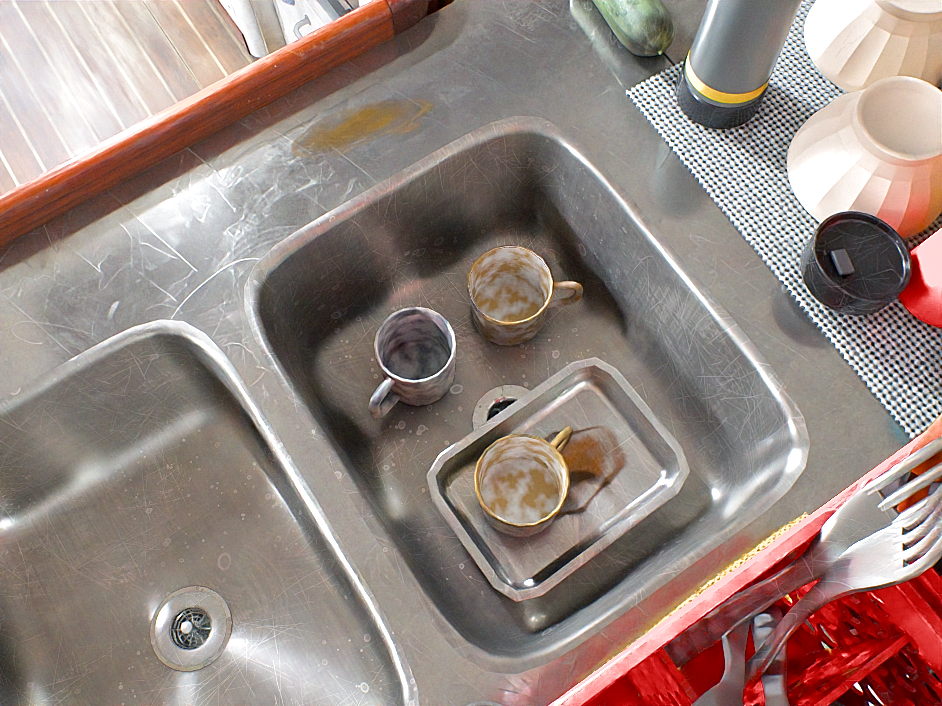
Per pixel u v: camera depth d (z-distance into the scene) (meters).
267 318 0.822
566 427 0.863
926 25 0.804
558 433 0.932
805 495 0.726
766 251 0.804
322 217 0.827
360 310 0.975
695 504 0.899
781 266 0.798
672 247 0.809
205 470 0.926
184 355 0.831
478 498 0.826
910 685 0.402
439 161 0.852
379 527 0.725
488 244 1.008
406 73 0.884
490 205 0.969
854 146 0.762
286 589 0.882
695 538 0.804
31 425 0.807
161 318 0.793
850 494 0.439
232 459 0.930
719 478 0.900
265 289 0.817
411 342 0.968
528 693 0.676
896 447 0.739
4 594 0.878
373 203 0.842
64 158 1.952
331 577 0.878
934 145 0.750
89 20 2.089
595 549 0.847
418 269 0.985
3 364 0.780
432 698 0.676
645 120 0.859
